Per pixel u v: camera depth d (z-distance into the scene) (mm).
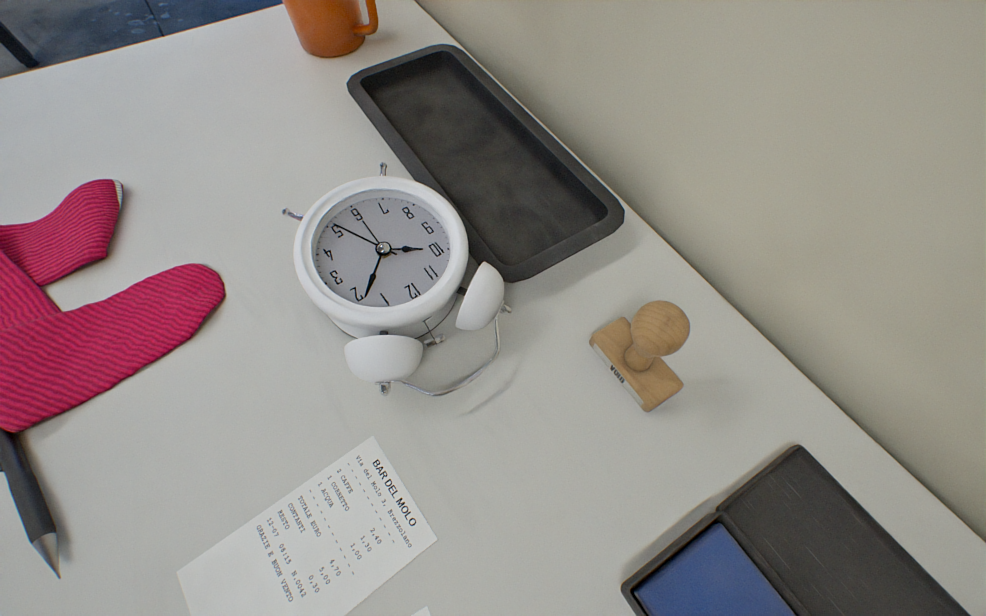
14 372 284
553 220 365
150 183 390
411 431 282
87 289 335
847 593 236
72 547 250
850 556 245
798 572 241
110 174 395
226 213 373
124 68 473
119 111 438
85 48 1800
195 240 359
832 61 209
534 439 279
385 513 257
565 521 256
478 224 363
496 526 255
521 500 261
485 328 319
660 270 344
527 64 416
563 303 329
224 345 312
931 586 237
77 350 304
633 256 350
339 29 461
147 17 1918
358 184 297
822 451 275
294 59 483
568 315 324
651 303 246
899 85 193
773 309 305
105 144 415
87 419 286
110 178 393
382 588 239
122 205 377
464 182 387
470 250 328
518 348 311
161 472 269
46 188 386
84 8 1946
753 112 252
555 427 283
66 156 406
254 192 385
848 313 260
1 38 1635
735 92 255
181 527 254
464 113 434
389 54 488
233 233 362
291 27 514
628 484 266
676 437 280
